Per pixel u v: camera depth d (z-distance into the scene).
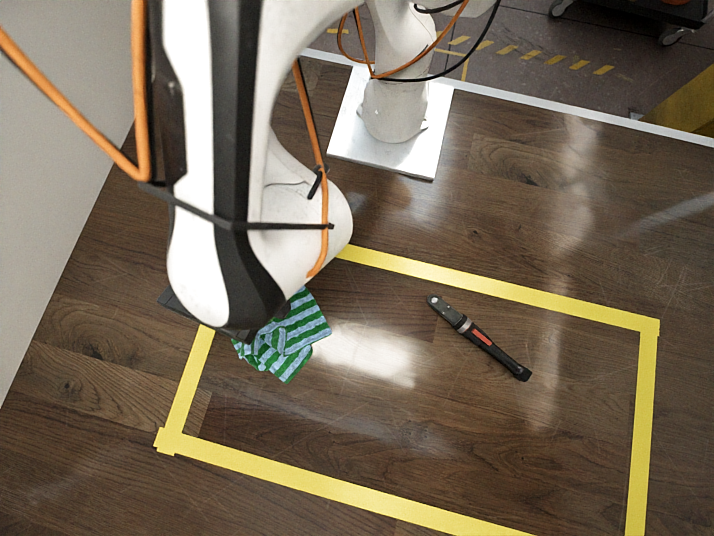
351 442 0.593
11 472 0.579
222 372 0.621
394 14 0.458
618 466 0.585
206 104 0.138
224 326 0.217
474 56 1.642
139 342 0.633
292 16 0.130
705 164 0.724
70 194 0.639
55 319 0.642
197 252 0.186
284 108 0.754
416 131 0.713
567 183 0.712
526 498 0.573
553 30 1.682
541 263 0.671
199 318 0.222
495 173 0.717
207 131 0.145
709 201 0.704
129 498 0.571
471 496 0.574
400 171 0.707
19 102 0.514
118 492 0.573
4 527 0.559
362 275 0.664
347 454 0.589
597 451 0.590
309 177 0.272
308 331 0.631
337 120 0.729
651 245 0.680
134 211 0.695
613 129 0.744
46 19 0.521
